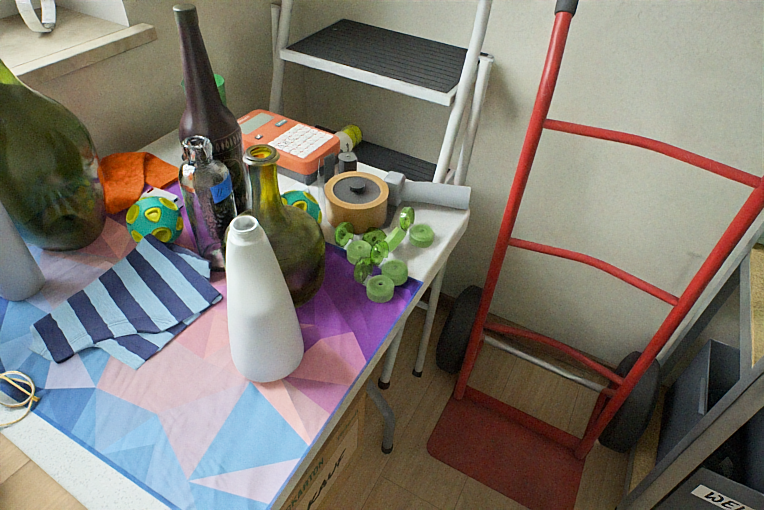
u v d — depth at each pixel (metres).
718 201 1.049
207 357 0.597
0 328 0.612
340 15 1.216
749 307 0.914
